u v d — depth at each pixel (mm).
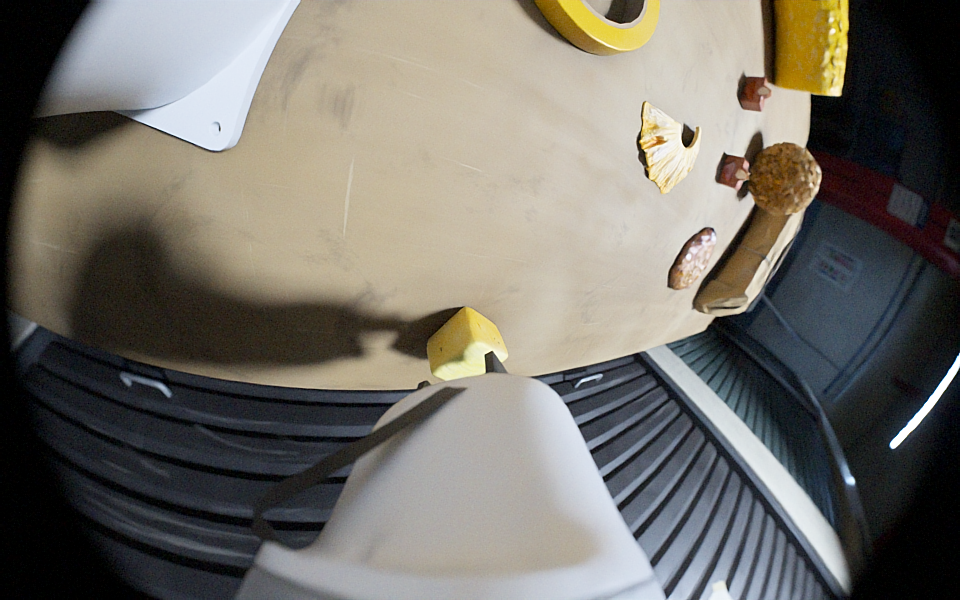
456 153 81
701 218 172
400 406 56
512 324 149
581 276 147
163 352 62
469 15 52
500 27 57
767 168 142
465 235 102
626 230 139
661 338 327
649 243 158
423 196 86
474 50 60
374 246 89
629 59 74
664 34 68
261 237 67
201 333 71
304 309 91
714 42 73
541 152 91
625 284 176
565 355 206
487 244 108
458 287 117
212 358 80
